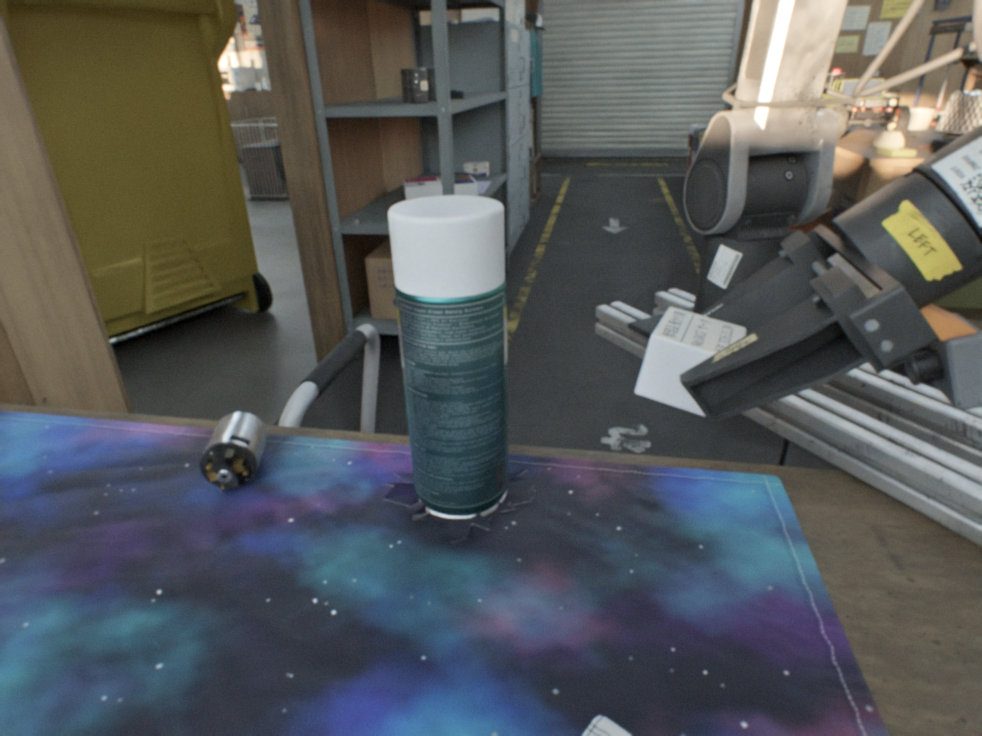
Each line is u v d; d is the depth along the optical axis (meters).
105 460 0.440
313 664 0.282
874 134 2.252
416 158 3.021
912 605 0.306
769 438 1.757
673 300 0.626
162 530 0.370
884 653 0.281
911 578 0.322
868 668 0.275
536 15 6.002
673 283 3.031
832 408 0.424
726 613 0.303
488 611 0.307
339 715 0.259
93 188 2.062
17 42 1.797
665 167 6.508
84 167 2.024
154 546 0.357
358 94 2.277
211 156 2.385
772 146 0.441
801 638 0.288
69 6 1.882
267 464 0.430
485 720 0.256
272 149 5.121
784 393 0.262
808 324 0.248
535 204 4.895
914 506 0.368
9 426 0.487
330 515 0.378
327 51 2.008
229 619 0.307
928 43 6.305
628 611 0.305
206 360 2.342
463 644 0.290
